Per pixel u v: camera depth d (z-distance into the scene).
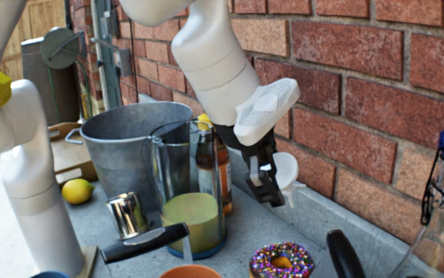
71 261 0.507
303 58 0.536
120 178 0.672
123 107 0.845
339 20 0.454
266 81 0.639
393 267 0.426
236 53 0.349
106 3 1.994
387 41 0.386
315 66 0.525
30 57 2.619
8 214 0.713
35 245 0.466
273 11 0.565
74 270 0.514
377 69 0.414
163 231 0.458
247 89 0.368
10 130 0.393
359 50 0.432
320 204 0.547
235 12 0.676
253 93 0.375
